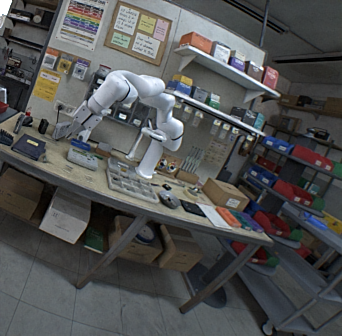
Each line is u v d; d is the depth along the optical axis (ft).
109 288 2.541
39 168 2.463
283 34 3.863
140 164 3.181
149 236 2.820
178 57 3.531
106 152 3.531
